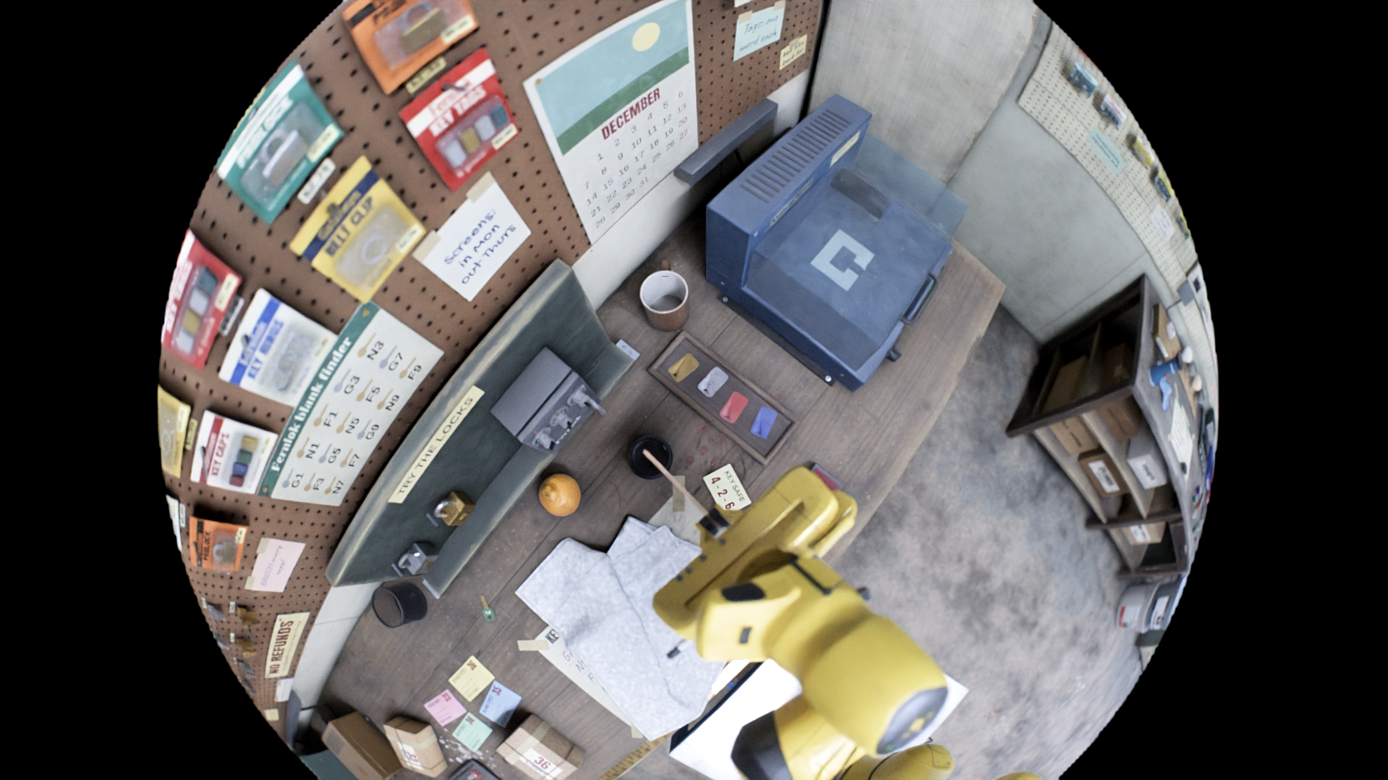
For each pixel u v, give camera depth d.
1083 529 1.611
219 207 0.143
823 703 0.274
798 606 0.332
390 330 0.442
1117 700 1.214
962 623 1.572
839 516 0.416
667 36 0.441
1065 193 1.087
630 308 0.897
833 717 0.265
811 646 0.305
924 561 1.641
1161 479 0.991
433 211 0.391
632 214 0.763
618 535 0.799
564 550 0.795
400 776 0.671
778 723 0.327
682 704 0.726
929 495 1.695
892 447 0.829
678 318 0.830
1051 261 1.399
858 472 0.822
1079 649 1.459
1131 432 1.083
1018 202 1.328
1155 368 0.816
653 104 0.539
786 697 0.749
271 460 0.351
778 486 0.466
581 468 0.838
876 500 0.810
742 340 0.878
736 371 0.854
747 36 0.552
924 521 1.675
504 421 0.643
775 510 0.447
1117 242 0.998
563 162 0.497
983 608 1.579
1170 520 0.903
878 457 0.826
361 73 0.199
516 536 0.814
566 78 0.391
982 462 1.711
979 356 1.805
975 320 0.876
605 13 0.347
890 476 0.818
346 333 0.381
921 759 0.400
